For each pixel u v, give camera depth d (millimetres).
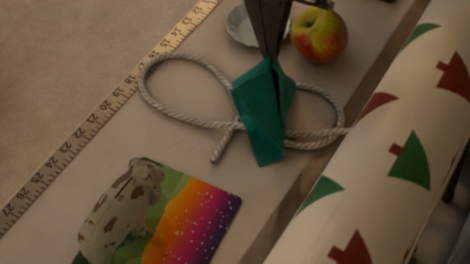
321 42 769
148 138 749
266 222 687
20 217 685
